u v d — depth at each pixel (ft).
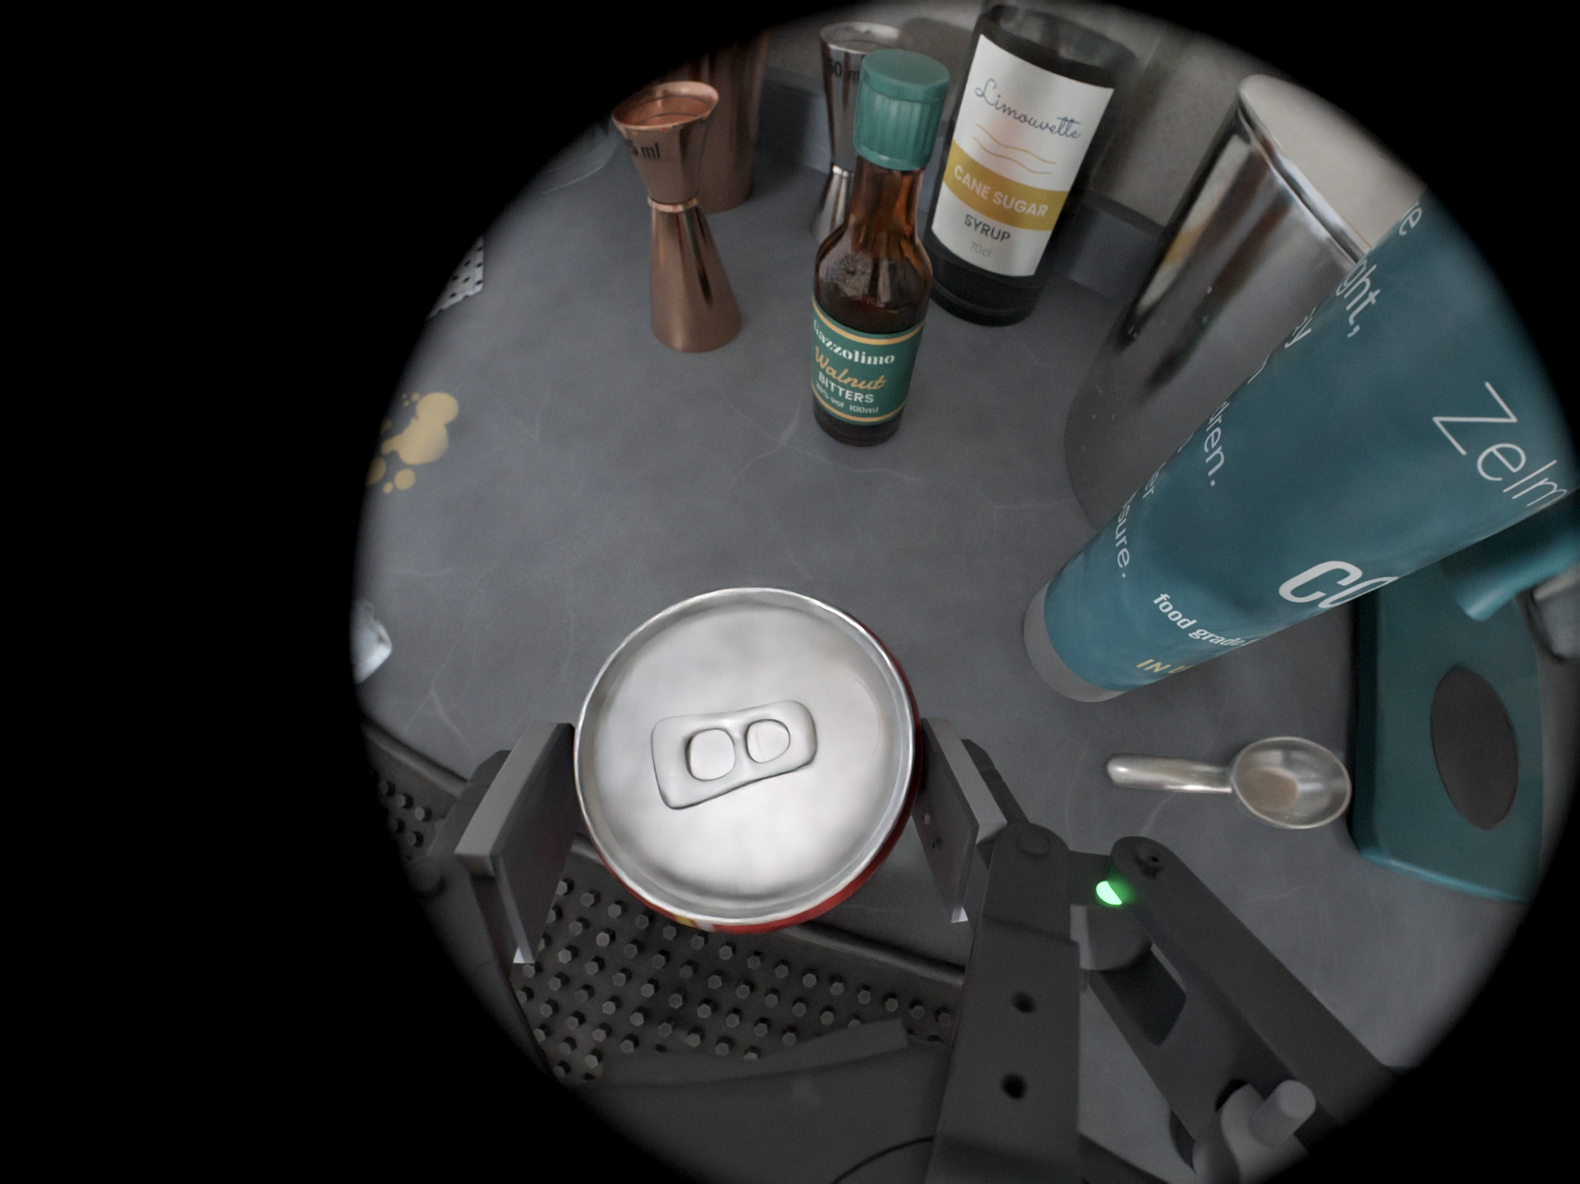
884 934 0.639
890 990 0.609
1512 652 1.034
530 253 0.801
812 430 0.833
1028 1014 0.173
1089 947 0.274
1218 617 0.473
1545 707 1.145
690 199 0.634
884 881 0.659
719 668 0.334
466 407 0.694
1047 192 0.753
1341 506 0.327
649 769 0.306
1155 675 0.634
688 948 0.567
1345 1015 0.755
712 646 0.338
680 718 0.313
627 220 0.874
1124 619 0.561
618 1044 0.513
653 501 0.731
